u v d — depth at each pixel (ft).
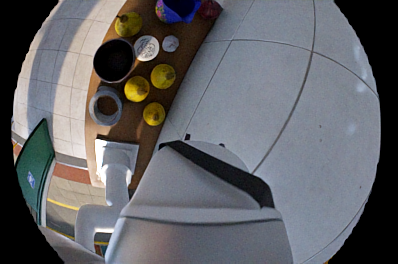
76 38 1.195
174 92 1.277
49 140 1.676
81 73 1.925
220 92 0.777
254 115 0.556
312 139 0.305
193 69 1.128
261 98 0.534
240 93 0.645
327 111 0.251
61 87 1.600
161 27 0.808
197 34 1.007
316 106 0.298
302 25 0.275
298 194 0.299
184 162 0.170
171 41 0.835
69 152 2.581
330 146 0.227
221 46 0.842
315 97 0.301
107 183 0.846
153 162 0.190
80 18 0.839
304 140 0.335
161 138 1.429
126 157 1.224
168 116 1.373
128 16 0.458
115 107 1.008
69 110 2.118
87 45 1.601
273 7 0.410
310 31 0.244
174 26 0.855
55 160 2.115
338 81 0.182
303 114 0.350
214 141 0.744
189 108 1.042
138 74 0.973
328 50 0.187
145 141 1.413
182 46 1.023
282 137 0.422
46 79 0.970
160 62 1.018
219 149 0.217
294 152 0.364
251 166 0.518
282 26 0.397
